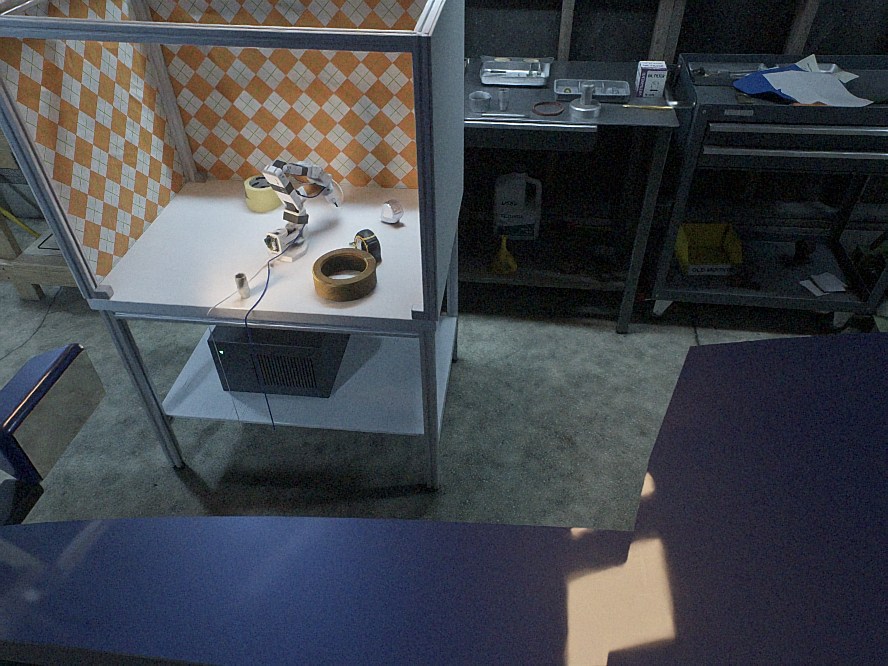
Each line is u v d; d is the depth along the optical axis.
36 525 0.453
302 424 1.967
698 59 2.404
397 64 1.838
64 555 0.389
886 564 0.148
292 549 0.292
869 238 2.822
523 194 2.624
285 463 2.146
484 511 1.999
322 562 0.278
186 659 0.265
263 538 0.307
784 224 2.830
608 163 2.837
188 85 1.948
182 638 0.276
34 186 1.465
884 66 2.352
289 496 2.049
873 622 0.138
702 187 2.858
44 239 2.768
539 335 2.610
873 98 2.136
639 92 2.196
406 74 1.853
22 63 1.422
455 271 2.216
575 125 2.071
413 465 2.133
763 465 0.179
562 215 2.936
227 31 1.199
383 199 2.033
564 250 2.706
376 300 1.650
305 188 1.833
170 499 2.048
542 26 2.519
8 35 1.253
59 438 0.743
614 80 2.324
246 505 2.027
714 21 2.439
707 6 2.410
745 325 2.642
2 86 1.341
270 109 1.966
